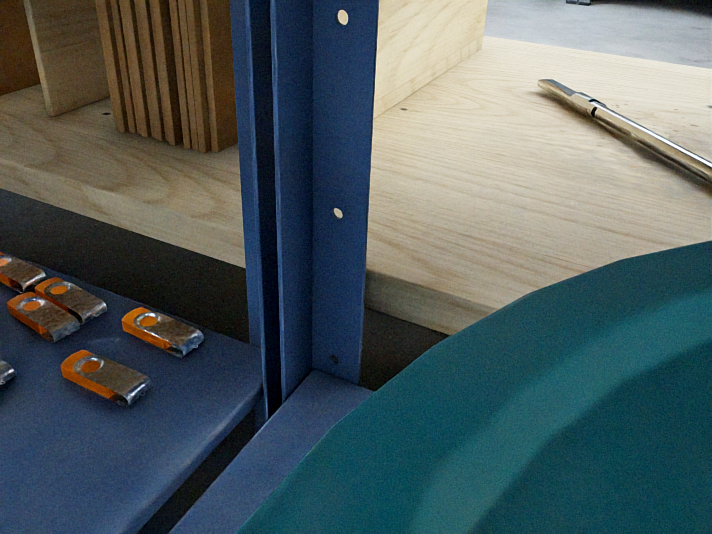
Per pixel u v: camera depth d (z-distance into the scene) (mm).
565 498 94
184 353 416
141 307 447
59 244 822
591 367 112
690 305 127
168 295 737
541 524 90
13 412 374
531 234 468
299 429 371
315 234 368
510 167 568
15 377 399
